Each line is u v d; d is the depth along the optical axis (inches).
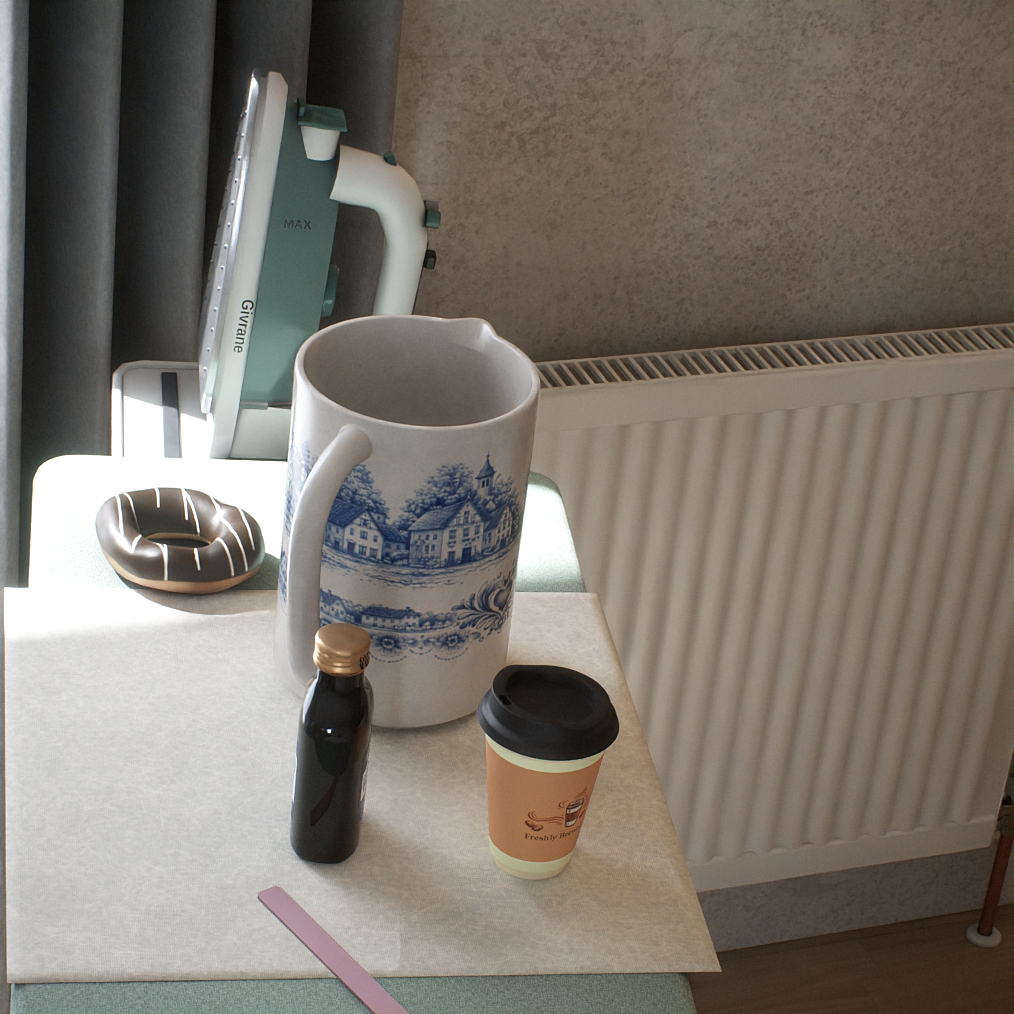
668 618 107.51
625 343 104.35
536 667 66.06
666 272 103.38
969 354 105.98
